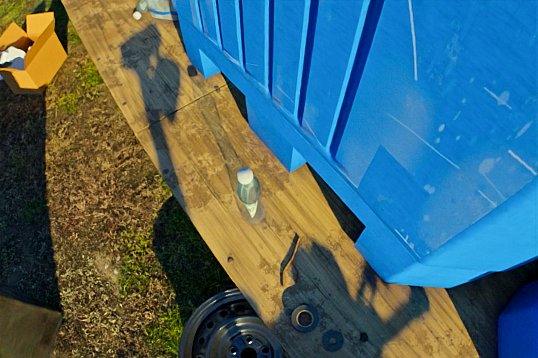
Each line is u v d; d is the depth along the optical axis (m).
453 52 0.278
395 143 0.433
